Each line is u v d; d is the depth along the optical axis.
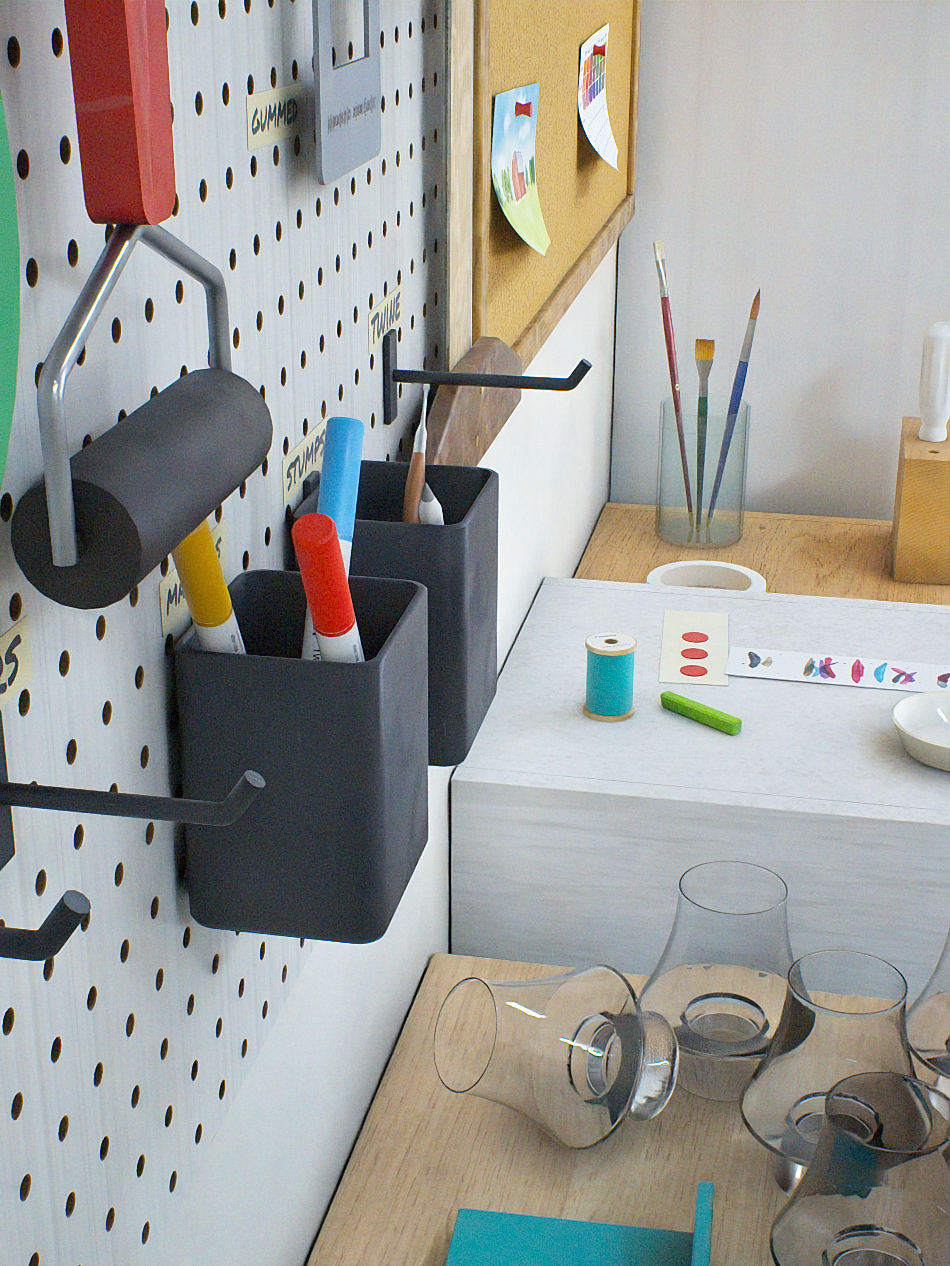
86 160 0.430
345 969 0.935
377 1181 0.946
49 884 0.494
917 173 1.730
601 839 1.158
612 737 1.219
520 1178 0.949
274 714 0.560
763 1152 0.969
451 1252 0.877
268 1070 0.809
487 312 1.066
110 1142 0.555
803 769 1.177
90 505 0.419
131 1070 0.568
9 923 0.471
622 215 1.664
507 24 1.091
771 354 1.816
